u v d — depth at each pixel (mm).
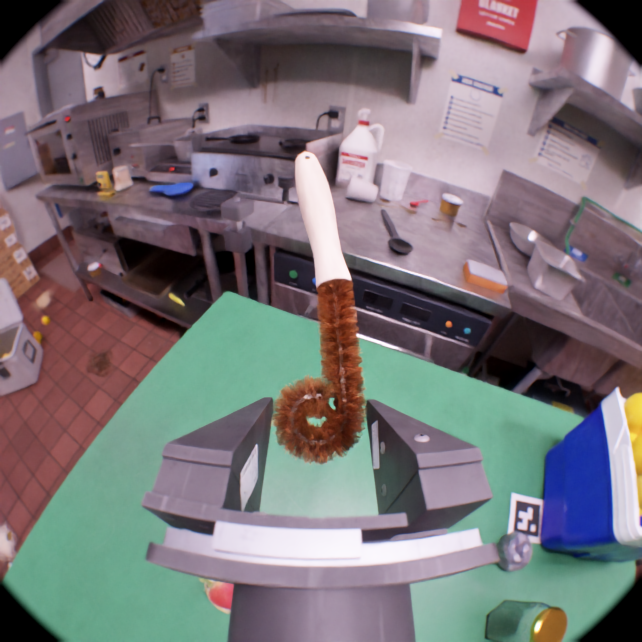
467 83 686
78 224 2236
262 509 335
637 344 530
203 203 783
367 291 703
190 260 1562
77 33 603
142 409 416
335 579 51
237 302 627
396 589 56
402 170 876
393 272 645
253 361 517
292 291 801
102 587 202
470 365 1565
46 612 134
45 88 1174
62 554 213
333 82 858
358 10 618
